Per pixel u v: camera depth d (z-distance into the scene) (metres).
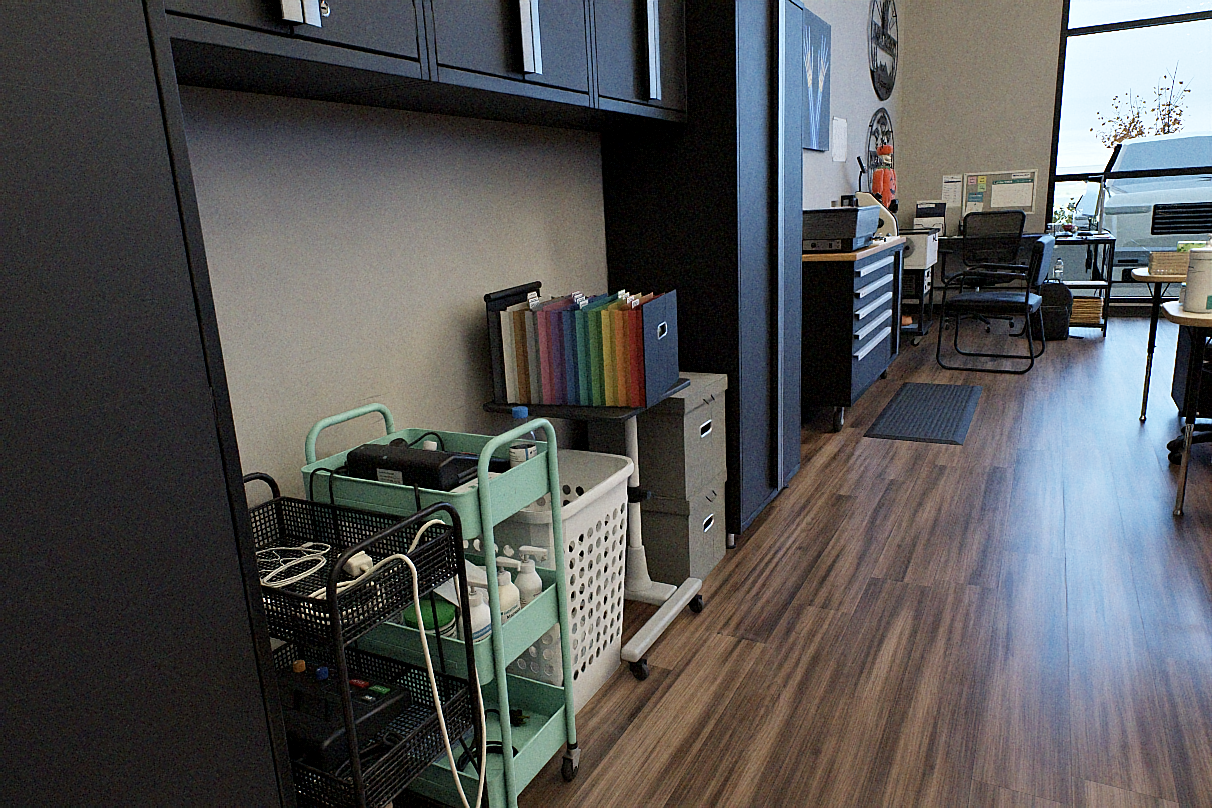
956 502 3.132
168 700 0.930
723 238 2.534
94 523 0.842
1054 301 6.225
